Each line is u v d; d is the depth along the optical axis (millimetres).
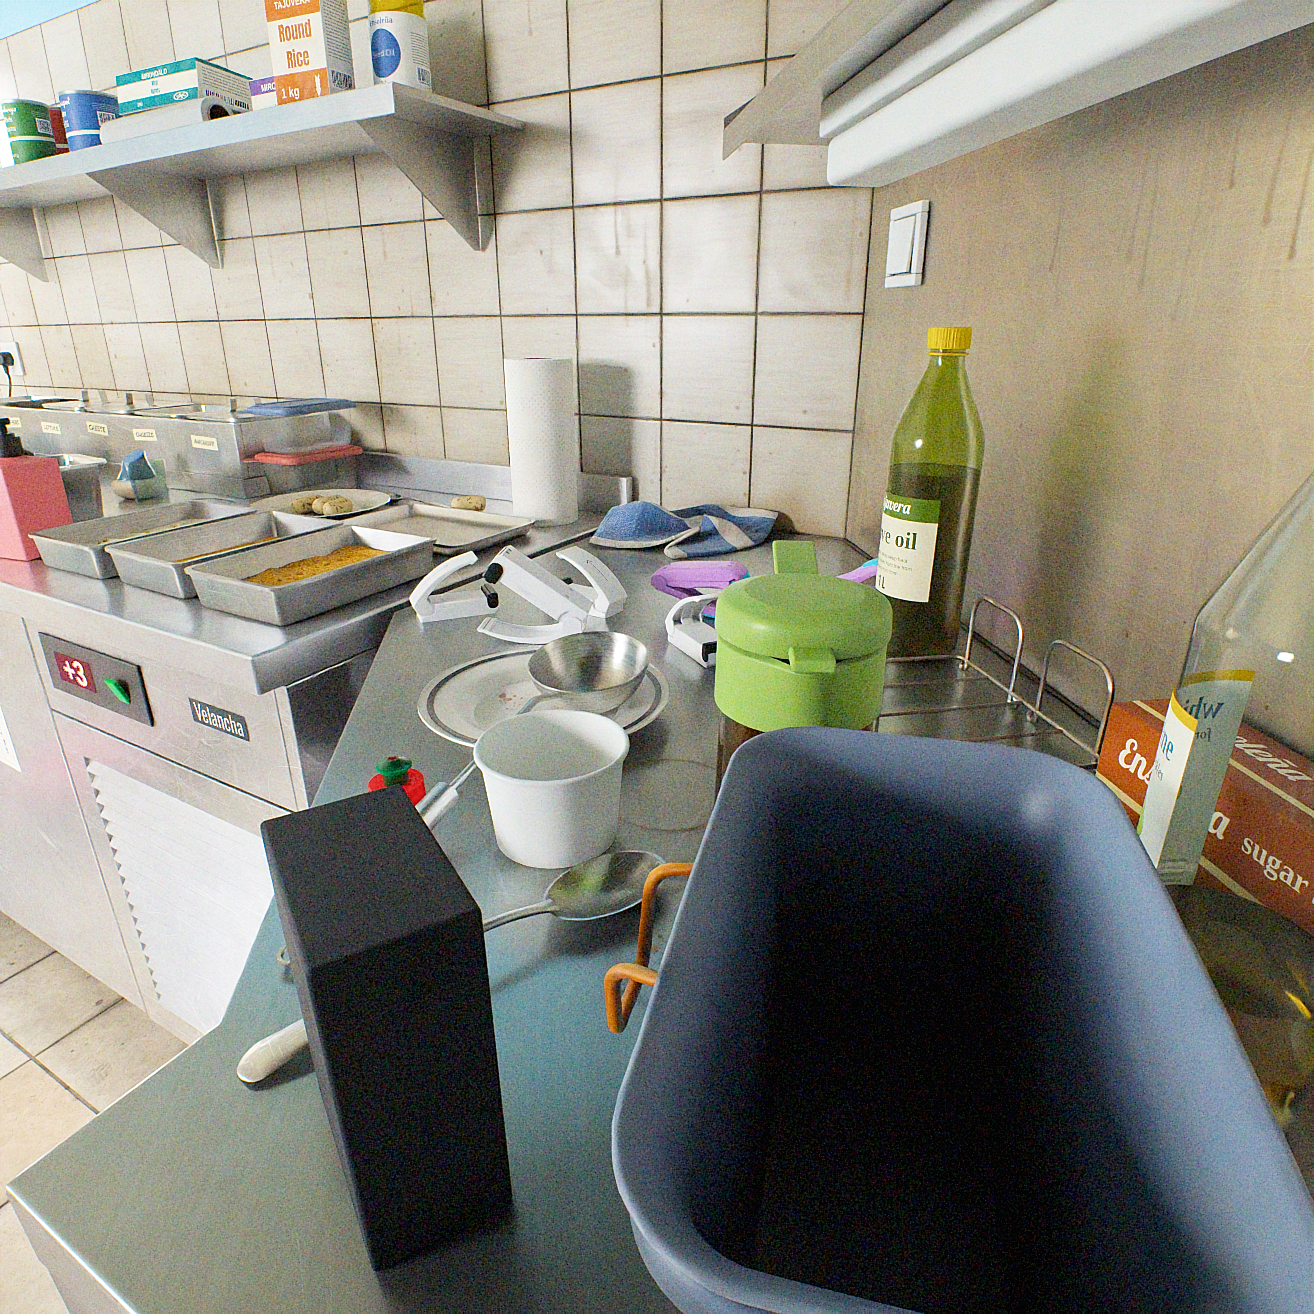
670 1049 185
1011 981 308
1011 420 730
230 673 789
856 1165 296
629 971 221
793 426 1149
